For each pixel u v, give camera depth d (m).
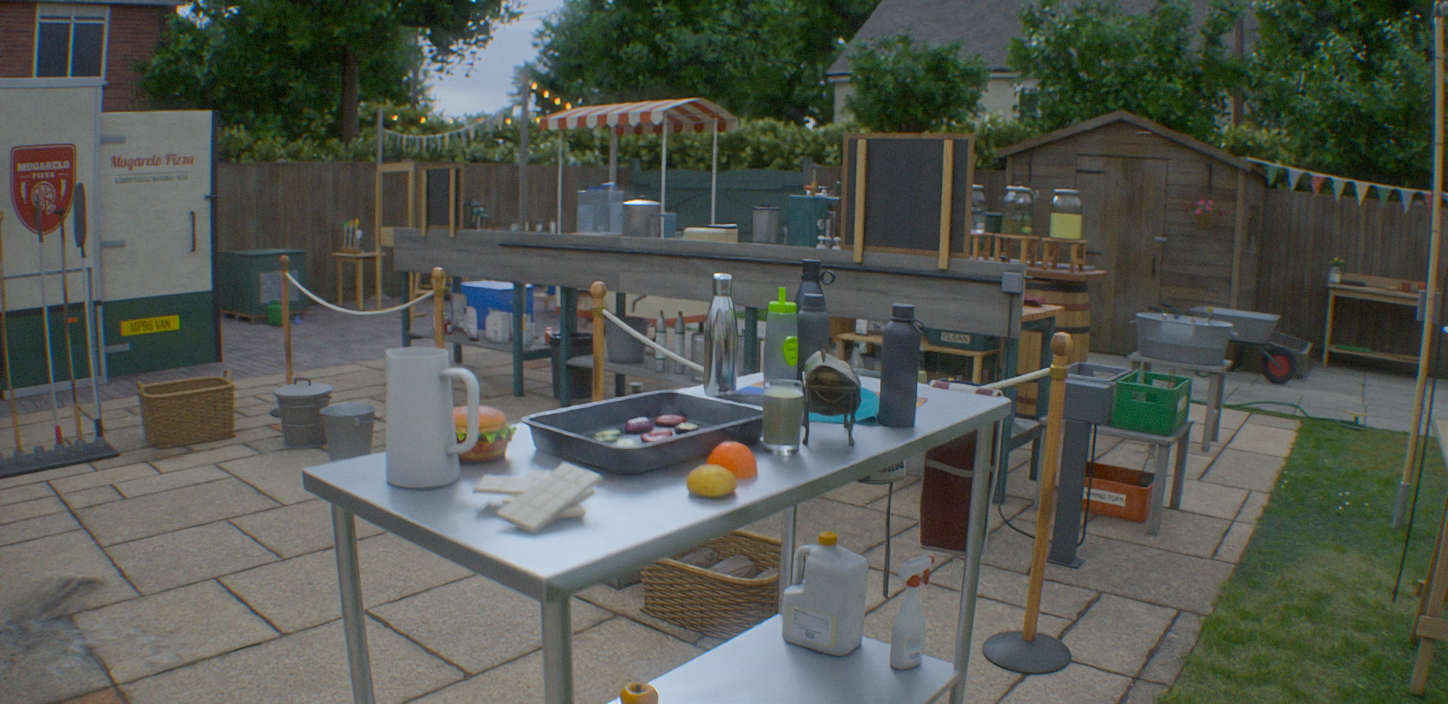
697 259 5.064
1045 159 8.962
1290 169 7.423
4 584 2.685
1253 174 8.382
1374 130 10.428
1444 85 10.786
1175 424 3.827
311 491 1.388
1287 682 2.418
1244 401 6.720
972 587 2.148
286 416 4.713
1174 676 2.559
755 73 23.979
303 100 13.004
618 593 3.168
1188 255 8.213
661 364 5.571
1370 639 2.666
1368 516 3.944
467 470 1.439
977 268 4.091
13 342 5.495
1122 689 2.505
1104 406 3.309
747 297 4.892
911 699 2.057
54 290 5.723
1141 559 3.521
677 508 1.299
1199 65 13.033
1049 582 3.312
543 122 7.855
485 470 1.443
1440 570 2.275
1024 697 2.488
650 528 1.216
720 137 21.497
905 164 4.245
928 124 11.327
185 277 6.687
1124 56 13.105
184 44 11.565
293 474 4.302
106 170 6.000
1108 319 8.794
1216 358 5.183
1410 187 9.852
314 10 11.727
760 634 2.384
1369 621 2.805
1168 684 2.514
